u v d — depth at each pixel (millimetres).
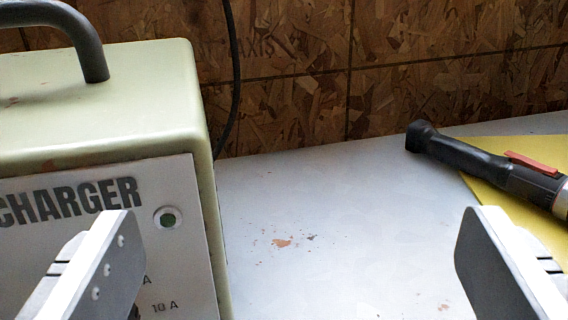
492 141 471
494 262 90
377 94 623
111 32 496
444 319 277
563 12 623
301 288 304
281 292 301
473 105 674
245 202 396
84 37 212
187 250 197
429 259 324
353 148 478
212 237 199
